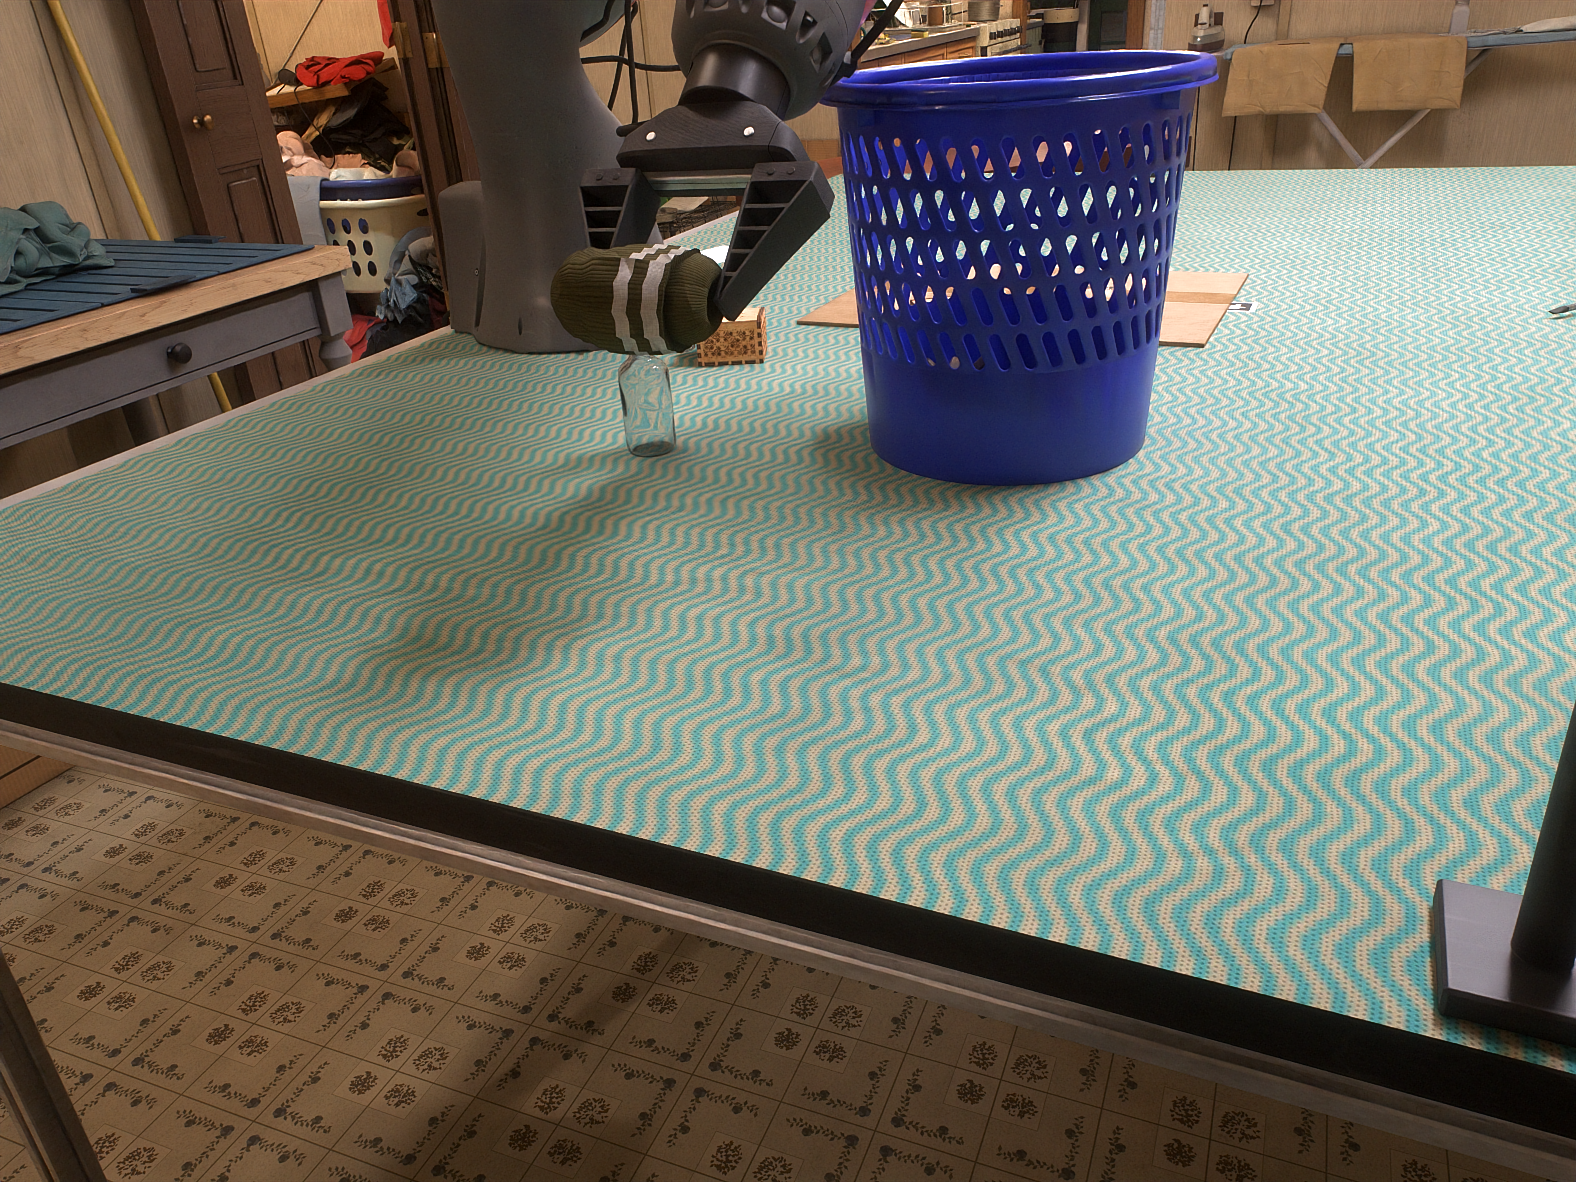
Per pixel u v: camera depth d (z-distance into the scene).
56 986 1.621
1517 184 1.729
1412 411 0.920
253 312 2.136
